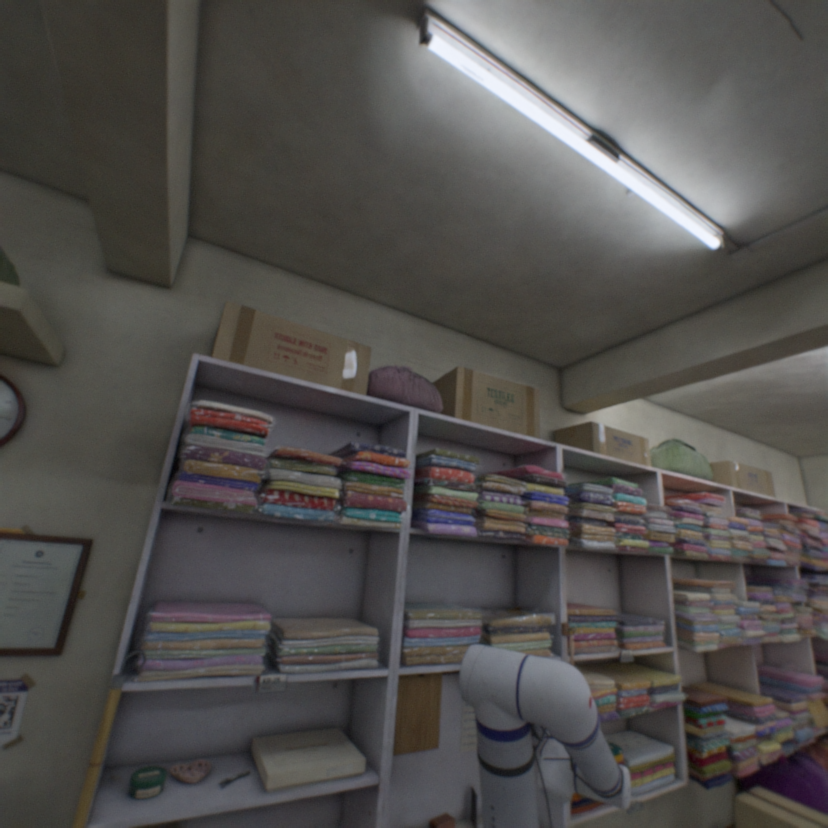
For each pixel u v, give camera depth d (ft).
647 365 6.929
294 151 4.235
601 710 5.668
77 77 2.800
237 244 5.694
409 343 6.969
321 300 6.359
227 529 4.982
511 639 5.484
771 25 2.879
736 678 8.190
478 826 5.369
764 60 3.094
